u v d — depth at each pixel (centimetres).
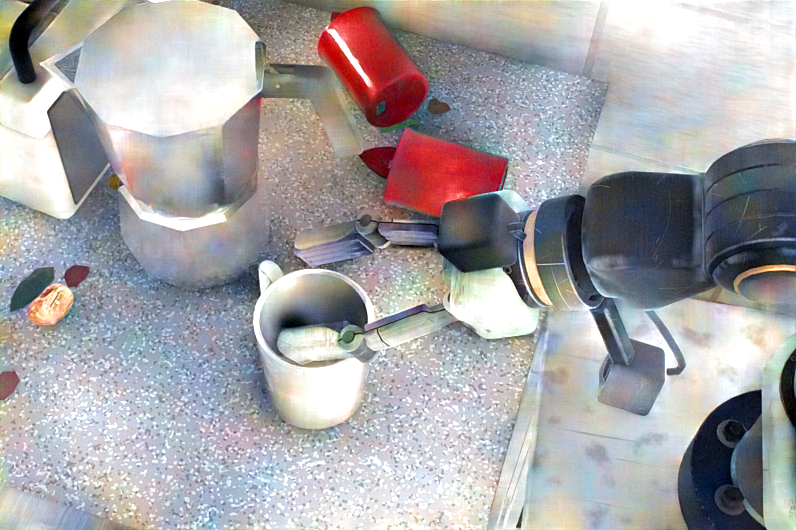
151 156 74.3
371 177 96.4
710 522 91.0
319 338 49.4
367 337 48.1
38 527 77.6
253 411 83.5
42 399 83.4
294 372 75.3
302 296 81.3
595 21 101.1
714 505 91.7
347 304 80.9
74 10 86.0
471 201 44.2
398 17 108.1
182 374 85.0
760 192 39.2
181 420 82.9
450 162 89.4
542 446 99.1
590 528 94.9
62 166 87.2
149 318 87.7
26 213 92.9
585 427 100.3
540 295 44.6
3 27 85.1
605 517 95.5
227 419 83.0
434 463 81.7
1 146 86.1
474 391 85.1
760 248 38.7
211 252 84.5
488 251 43.4
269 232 92.7
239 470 80.8
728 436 94.3
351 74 96.6
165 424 82.6
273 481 80.4
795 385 81.1
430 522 79.1
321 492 80.1
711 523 90.9
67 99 83.9
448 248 43.9
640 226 41.5
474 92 102.4
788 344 84.3
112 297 88.6
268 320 80.1
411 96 97.5
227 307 88.5
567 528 94.9
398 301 89.4
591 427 100.3
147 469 80.6
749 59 99.2
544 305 45.6
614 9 99.4
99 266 90.2
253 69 75.4
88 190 92.6
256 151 80.0
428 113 100.8
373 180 96.2
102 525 77.7
